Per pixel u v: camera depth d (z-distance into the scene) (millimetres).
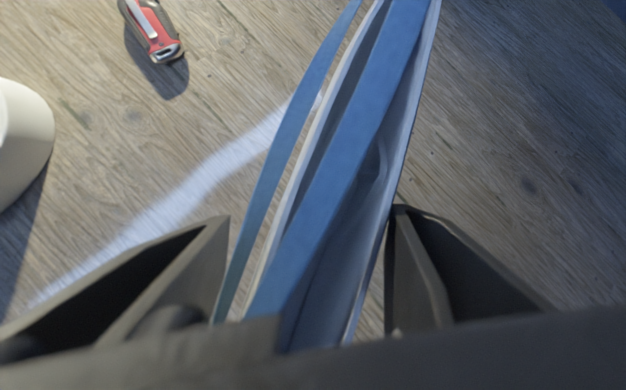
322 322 112
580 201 475
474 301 72
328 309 115
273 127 417
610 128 529
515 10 570
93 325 59
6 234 339
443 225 77
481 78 508
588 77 555
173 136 392
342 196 54
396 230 78
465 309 74
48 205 351
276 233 78
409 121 89
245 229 87
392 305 73
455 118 475
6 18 401
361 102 56
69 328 56
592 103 538
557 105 522
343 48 475
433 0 116
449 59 507
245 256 87
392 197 81
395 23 59
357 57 148
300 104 102
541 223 451
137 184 370
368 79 57
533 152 484
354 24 492
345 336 69
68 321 56
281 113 425
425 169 441
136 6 410
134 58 412
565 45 568
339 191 54
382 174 132
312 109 435
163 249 66
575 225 461
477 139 472
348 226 140
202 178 383
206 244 65
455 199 436
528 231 443
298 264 53
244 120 413
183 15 442
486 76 511
